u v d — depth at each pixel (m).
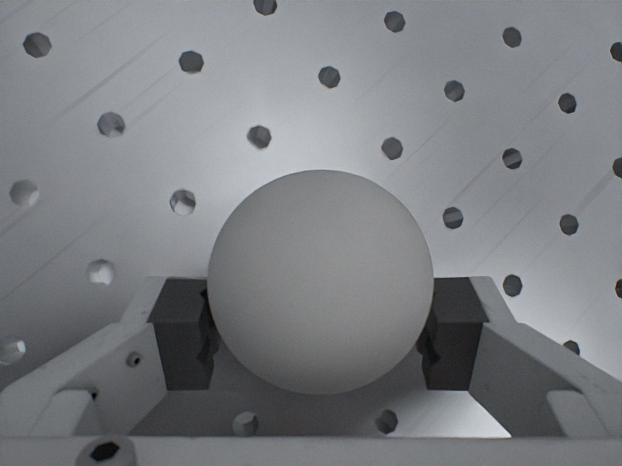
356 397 0.123
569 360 0.078
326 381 0.076
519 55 0.140
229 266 0.077
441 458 0.054
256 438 0.058
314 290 0.066
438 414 0.127
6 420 0.068
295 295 0.067
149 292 0.096
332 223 0.068
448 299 0.094
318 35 0.129
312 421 0.121
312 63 0.128
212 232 0.120
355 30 0.131
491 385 0.090
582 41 0.145
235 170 0.122
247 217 0.078
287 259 0.068
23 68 0.115
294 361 0.073
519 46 0.140
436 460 0.054
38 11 0.116
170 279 0.100
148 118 0.119
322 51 0.129
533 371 0.080
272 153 0.124
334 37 0.130
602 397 0.071
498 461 0.054
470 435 0.128
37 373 0.076
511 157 0.142
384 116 0.131
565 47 0.143
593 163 0.142
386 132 0.131
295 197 0.074
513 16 0.141
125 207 0.116
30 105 0.114
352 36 0.131
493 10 0.140
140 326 0.087
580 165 0.141
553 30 0.143
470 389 0.095
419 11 0.135
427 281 0.077
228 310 0.078
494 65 0.138
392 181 0.130
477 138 0.136
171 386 0.096
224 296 0.078
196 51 0.123
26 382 0.074
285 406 0.120
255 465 0.053
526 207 0.137
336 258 0.066
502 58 0.139
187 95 0.121
